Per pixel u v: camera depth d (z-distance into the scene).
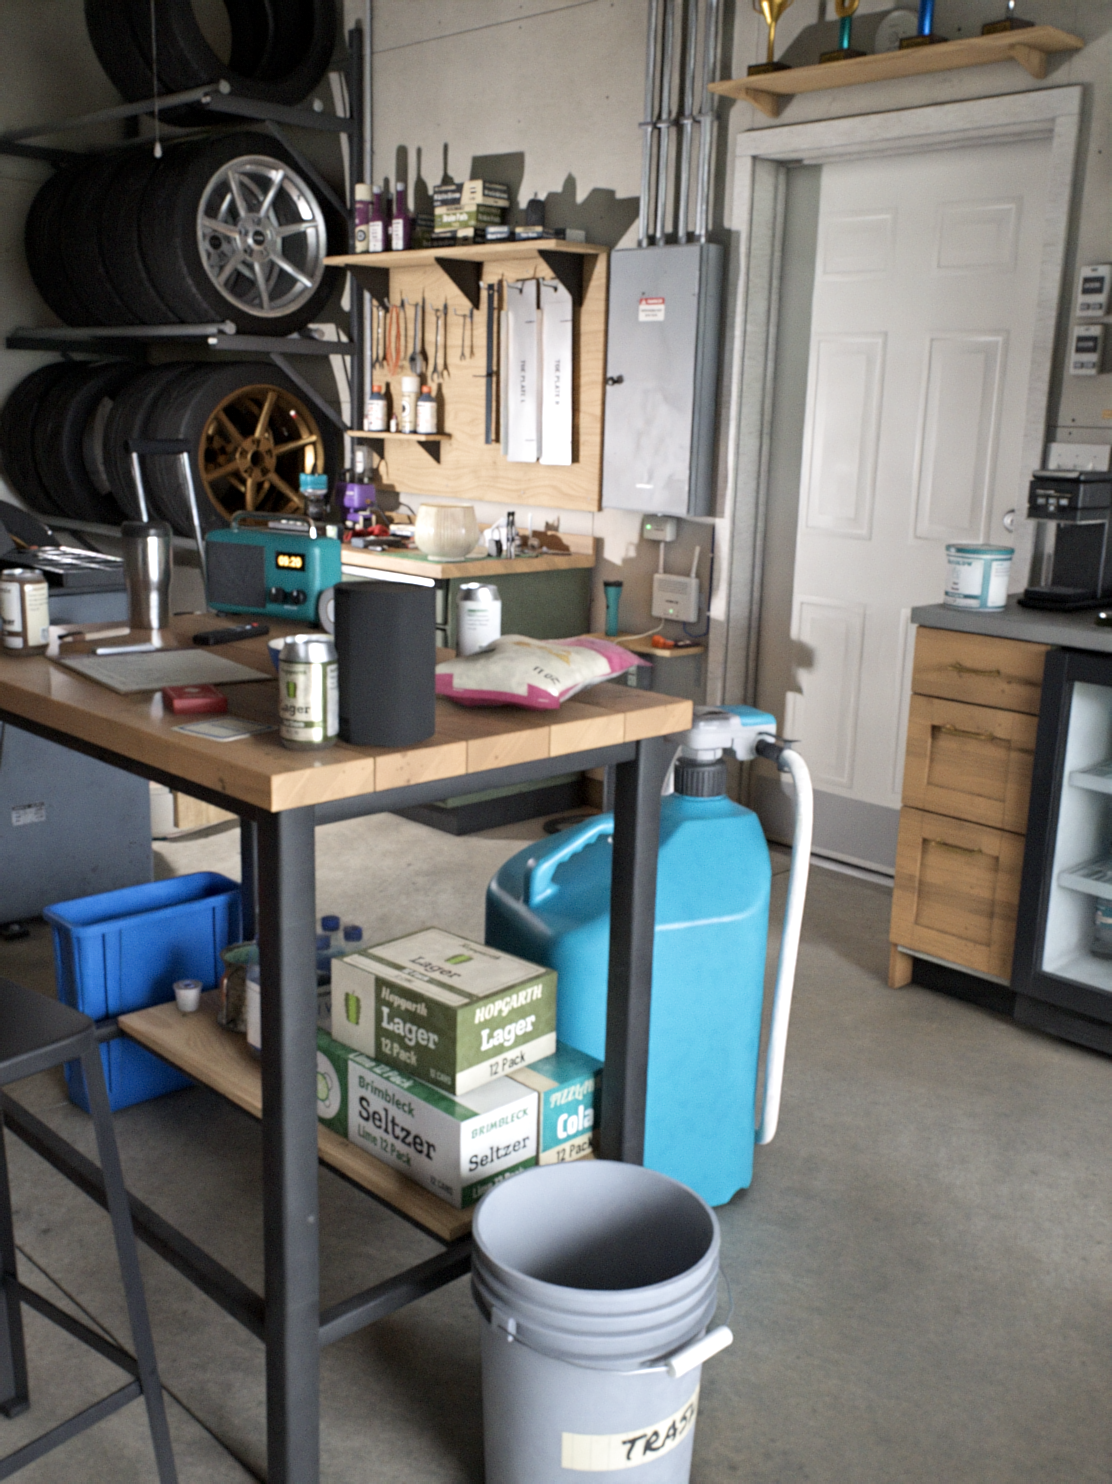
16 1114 2.295
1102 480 3.251
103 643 2.322
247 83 5.129
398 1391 2.040
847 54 3.762
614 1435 1.705
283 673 1.644
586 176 4.633
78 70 6.318
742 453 4.361
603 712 1.917
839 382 4.218
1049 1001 3.165
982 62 3.620
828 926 3.921
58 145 6.317
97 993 2.710
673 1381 1.725
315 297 5.453
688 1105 2.448
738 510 4.397
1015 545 3.736
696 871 2.427
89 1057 1.614
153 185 5.141
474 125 4.963
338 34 5.409
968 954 3.326
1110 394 3.527
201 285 5.124
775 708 4.554
